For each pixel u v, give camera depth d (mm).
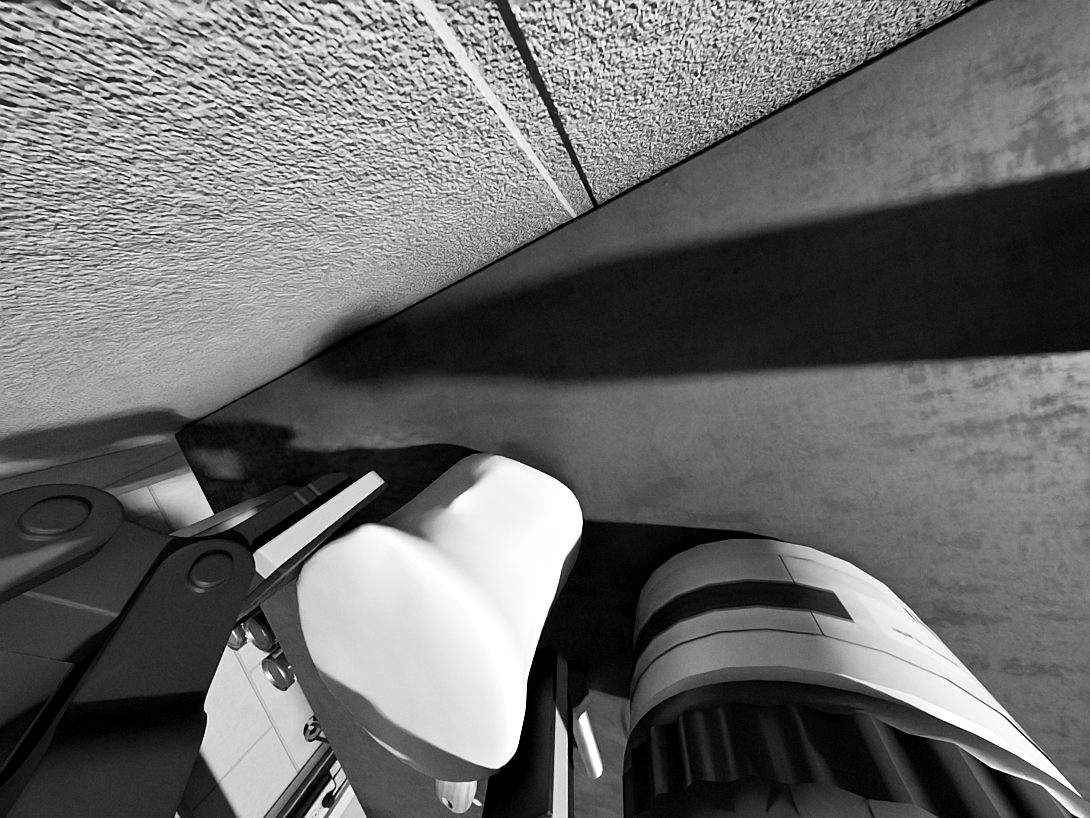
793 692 64
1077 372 77
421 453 158
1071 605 88
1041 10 67
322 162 54
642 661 98
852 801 51
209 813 857
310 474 194
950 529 93
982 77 72
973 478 88
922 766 53
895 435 92
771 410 102
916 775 51
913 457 92
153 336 92
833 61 76
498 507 101
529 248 116
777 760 57
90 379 105
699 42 57
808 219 88
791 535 108
